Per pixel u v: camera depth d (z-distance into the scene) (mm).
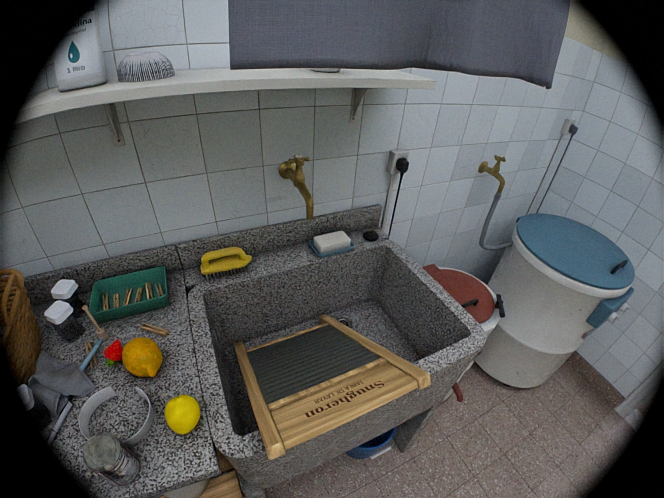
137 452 482
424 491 1167
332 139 872
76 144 590
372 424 716
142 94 448
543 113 1223
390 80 627
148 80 489
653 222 1171
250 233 896
